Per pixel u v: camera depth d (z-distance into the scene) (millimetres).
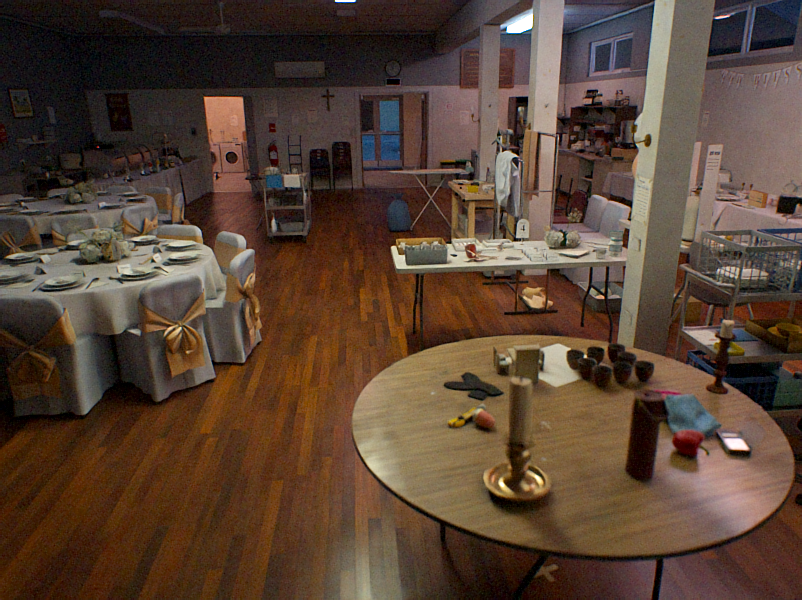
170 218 7998
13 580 2391
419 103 17518
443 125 13291
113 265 4245
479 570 2407
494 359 2525
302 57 12591
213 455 3230
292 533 2631
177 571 2425
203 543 2579
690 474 1768
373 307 5558
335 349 4612
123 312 3755
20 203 7102
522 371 2356
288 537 2607
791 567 2399
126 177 9004
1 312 3403
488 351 2696
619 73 10561
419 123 16424
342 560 2471
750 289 3167
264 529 2659
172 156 11870
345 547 2543
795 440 3291
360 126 13295
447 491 1719
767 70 6802
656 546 1485
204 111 12791
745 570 2387
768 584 2317
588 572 2389
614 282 6218
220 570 2427
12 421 3614
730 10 7600
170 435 3434
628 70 10341
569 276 6290
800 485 2907
